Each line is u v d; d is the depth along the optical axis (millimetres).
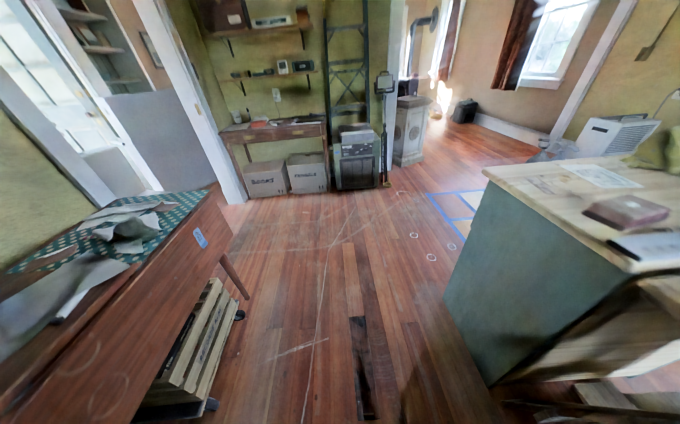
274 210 2024
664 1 1623
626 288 403
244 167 2147
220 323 936
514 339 663
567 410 543
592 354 625
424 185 2167
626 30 1841
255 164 2169
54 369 372
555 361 652
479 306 824
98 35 2286
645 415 411
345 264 1400
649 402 563
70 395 388
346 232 1666
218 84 1941
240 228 1833
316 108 2104
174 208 766
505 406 768
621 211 424
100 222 727
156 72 2762
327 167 2032
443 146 3039
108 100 1630
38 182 711
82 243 637
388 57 1853
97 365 433
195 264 745
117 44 2433
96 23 2320
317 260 1450
